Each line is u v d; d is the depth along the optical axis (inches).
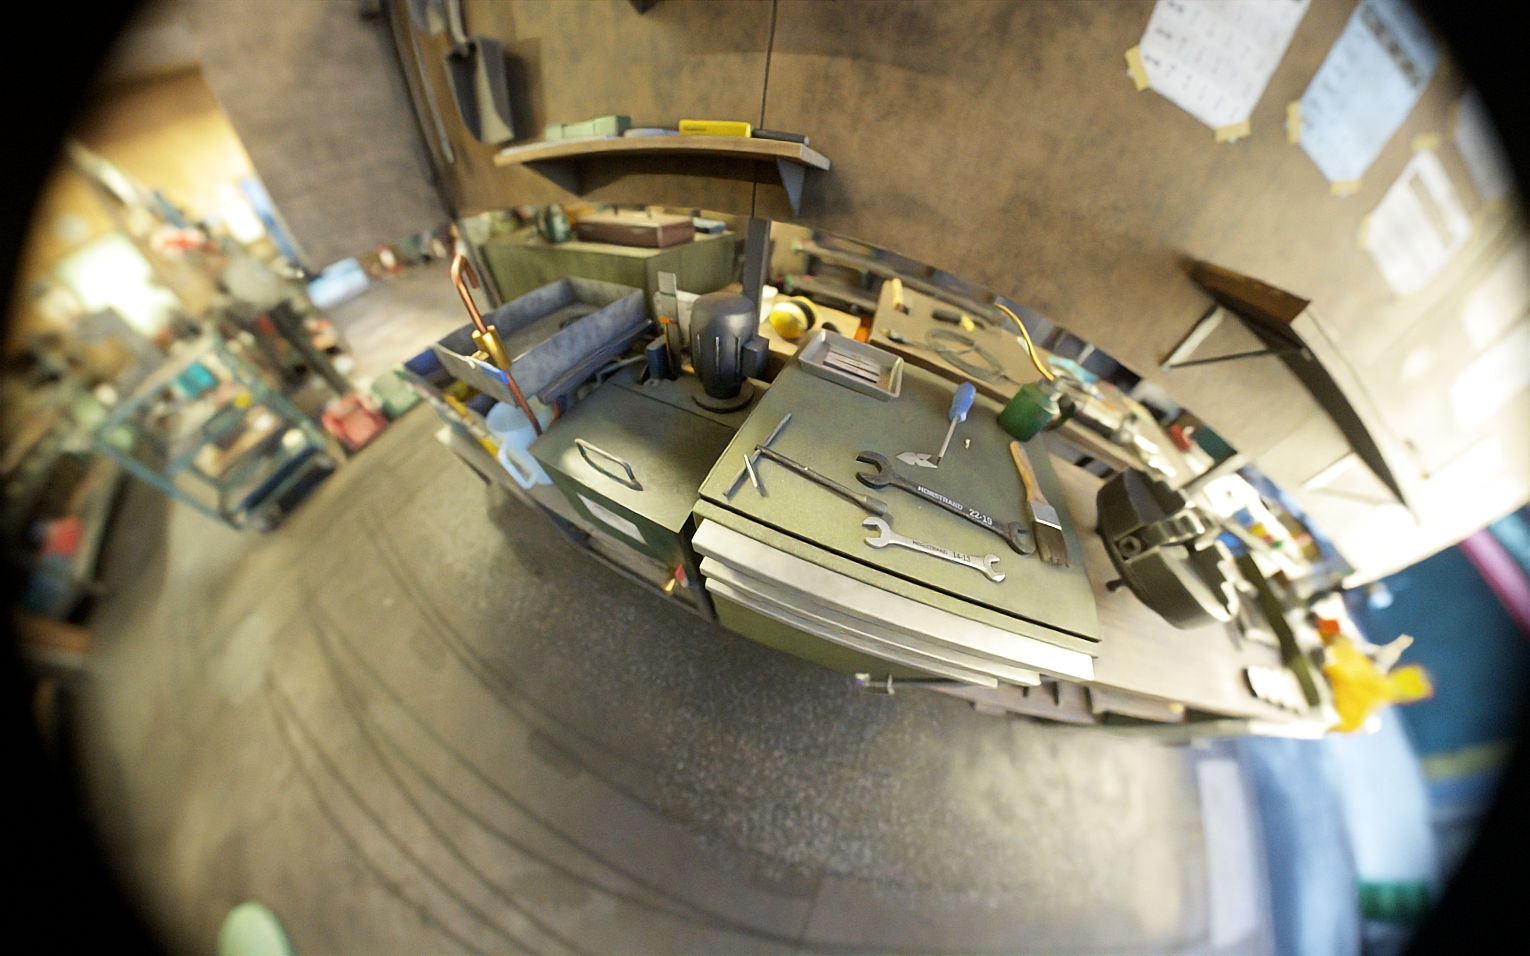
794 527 10.23
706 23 8.40
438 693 22.16
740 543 9.91
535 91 11.74
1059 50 5.36
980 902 16.05
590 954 10.48
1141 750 25.65
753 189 14.98
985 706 31.55
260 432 24.75
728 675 32.27
